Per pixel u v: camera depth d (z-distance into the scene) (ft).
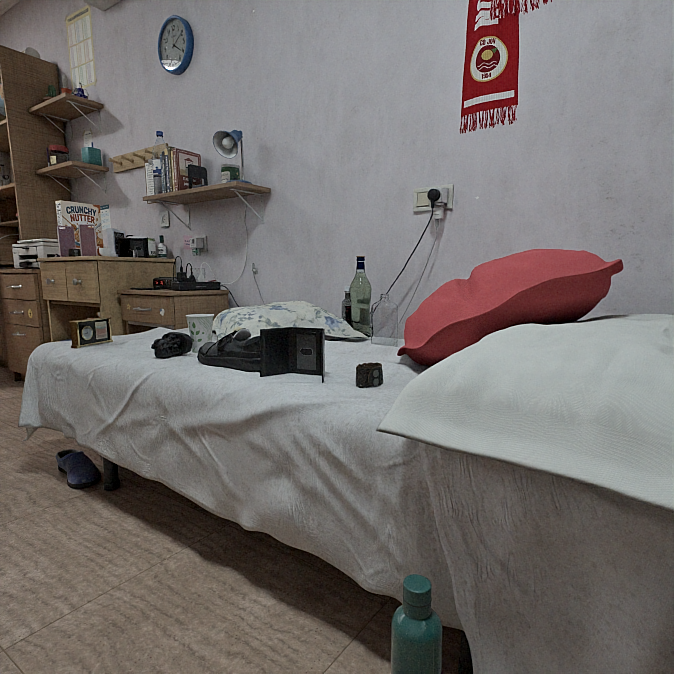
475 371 2.119
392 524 2.477
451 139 5.259
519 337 2.412
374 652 2.768
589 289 3.022
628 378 1.785
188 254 8.312
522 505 2.018
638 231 4.332
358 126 5.951
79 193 10.297
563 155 4.621
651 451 1.604
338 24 5.961
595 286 3.041
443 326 3.124
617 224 4.420
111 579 3.441
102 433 4.269
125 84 8.810
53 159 9.778
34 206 9.898
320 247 6.533
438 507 2.285
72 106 9.286
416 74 5.420
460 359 2.252
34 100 9.779
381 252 5.957
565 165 4.620
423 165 5.489
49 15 10.081
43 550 3.817
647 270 4.324
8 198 11.121
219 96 7.379
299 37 6.340
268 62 6.710
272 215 7.005
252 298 7.470
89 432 4.403
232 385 3.288
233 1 6.970
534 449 1.820
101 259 7.410
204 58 7.477
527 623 2.059
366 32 5.741
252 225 7.280
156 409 3.710
